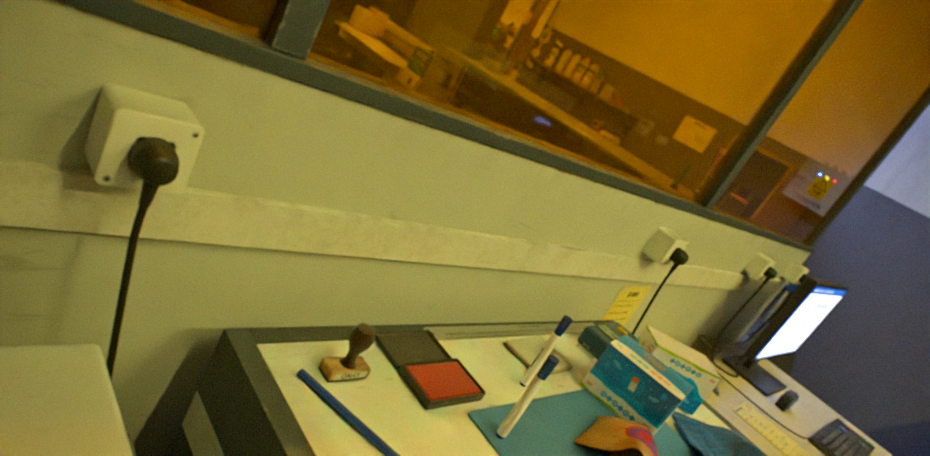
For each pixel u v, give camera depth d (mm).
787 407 1871
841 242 3948
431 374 771
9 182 476
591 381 971
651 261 1360
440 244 854
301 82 583
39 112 470
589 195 1044
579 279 1219
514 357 959
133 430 731
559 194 985
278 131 605
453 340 909
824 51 1297
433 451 662
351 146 671
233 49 525
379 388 714
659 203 1231
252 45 533
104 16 454
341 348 748
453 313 1008
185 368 721
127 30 472
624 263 1276
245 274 690
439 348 860
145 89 506
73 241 547
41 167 486
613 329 1184
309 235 696
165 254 612
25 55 443
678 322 1800
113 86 485
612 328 1186
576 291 1244
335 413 638
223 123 565
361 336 670
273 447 575
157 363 691
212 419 669
